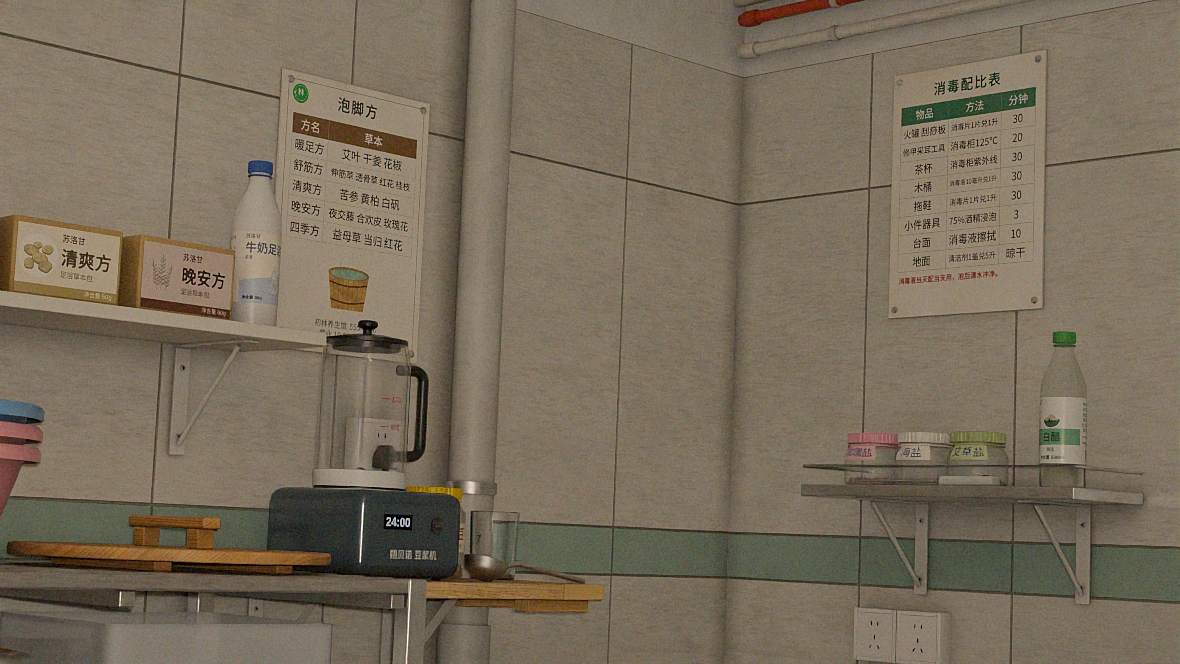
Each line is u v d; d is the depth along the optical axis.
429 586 2.552
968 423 3.110
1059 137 3.044
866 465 3.001
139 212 2.624
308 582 2.203
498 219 2.986
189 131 2.687
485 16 3.014
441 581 2.598
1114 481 2.911
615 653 3.232
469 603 2.810
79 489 2.539
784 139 3.453
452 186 3.026
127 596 2.040
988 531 3.061
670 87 3.398
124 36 2.620
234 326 2.485
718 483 3.437
